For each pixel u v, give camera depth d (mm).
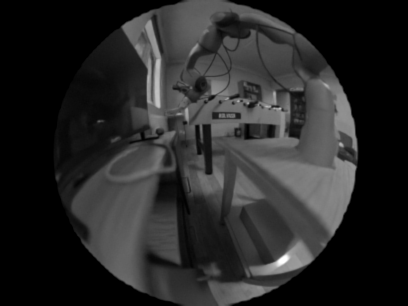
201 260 275
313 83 68
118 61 95
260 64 1824
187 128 2798
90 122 81
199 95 520
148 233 175
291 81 1748
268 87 2662
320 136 103
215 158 1521
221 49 1432
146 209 79
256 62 1777
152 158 200
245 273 120
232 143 302
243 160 223
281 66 1434
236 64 2186
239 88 2590
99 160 202
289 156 178
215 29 141
